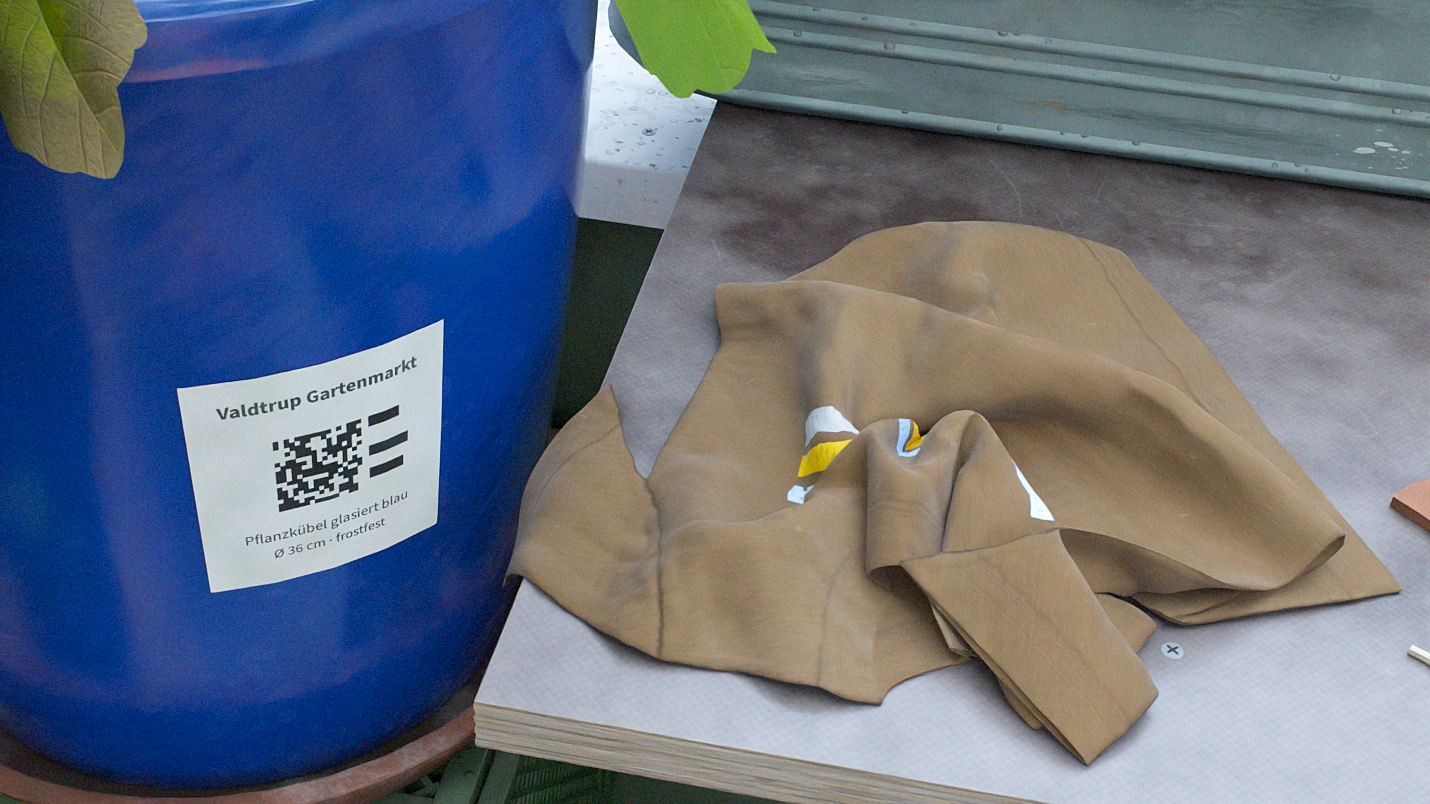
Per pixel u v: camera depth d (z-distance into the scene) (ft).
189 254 2.038
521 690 1.882
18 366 2.119
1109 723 1.850
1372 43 2.576
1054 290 2.451
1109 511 2.111
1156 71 2.669
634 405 2.259
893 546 1.955
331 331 2.179
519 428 2.590
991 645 1.895
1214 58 2.638
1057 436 2.175
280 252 2.077
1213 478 2.082
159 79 1.890
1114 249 2.535
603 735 1.863
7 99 1.572
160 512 2.276
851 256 2.517
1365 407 2.328
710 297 2.448
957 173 2.730
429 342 2.287
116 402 2.151
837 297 2.240
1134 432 2.132
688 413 2.240
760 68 2.793
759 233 2.576
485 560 2.692
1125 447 2.146
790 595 1.918
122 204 1.980
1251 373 2.373
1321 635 2.001
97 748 2.641
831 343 2.179
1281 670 1.957
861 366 2.186
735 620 1.929
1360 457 2.248
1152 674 1.943
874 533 1.977
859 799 1.846
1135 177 2.746
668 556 1.953
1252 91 2.659
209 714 2.563
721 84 1.579
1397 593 2.060
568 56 2.292
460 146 2.151
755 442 2.199
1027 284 2.451
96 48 1.534
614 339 3.407
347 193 2.074
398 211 2.133
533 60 2.197
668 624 1.919
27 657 2.510
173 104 1.918
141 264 2.032
